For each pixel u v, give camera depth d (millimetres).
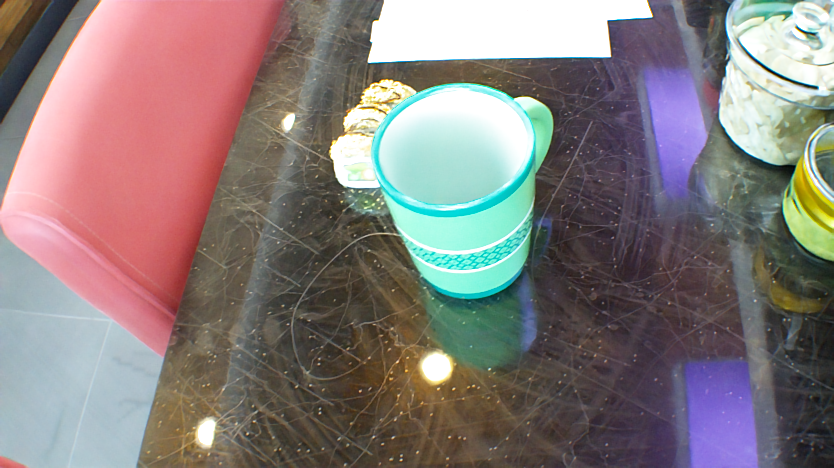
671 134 452
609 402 351
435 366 384
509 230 346
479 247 346
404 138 374
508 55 527
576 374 365
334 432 371
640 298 384
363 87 536
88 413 1209
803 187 348
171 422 391
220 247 466
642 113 468
